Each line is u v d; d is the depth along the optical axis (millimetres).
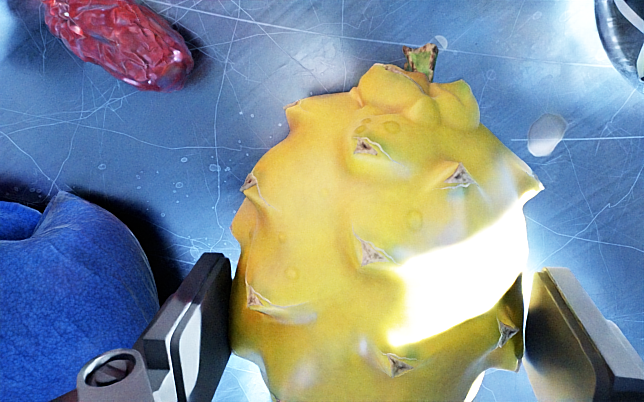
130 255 181
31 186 196
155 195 194
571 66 171
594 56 170
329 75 177
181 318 111
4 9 178
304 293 112
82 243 174
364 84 125
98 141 189
